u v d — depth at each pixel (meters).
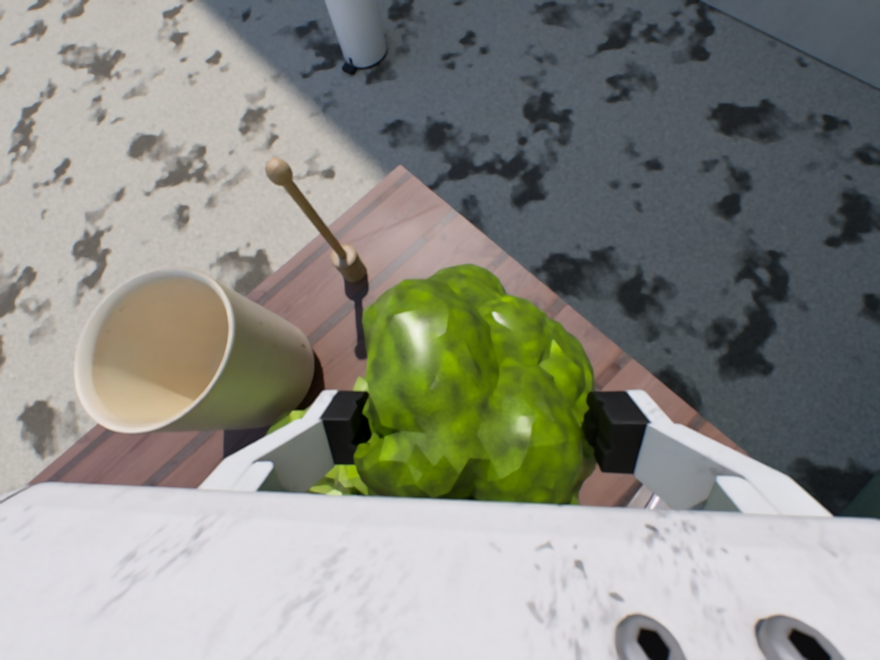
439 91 1.359
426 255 0.251
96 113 1.564
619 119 1.224
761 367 0.949
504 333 0.106
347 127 1.364
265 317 0.179
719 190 1.106
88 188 1.441
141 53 1.644
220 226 1.304
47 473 0.239
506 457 0.083
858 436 0.879
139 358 0.176
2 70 1.738
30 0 1.883
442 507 0.052
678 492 0.075
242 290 1.215
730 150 1.140
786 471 0.876
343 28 1.297
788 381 0.932
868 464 0.860
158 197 1.381
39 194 1.465
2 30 1.835
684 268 1.050
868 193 1.046
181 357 0.201
